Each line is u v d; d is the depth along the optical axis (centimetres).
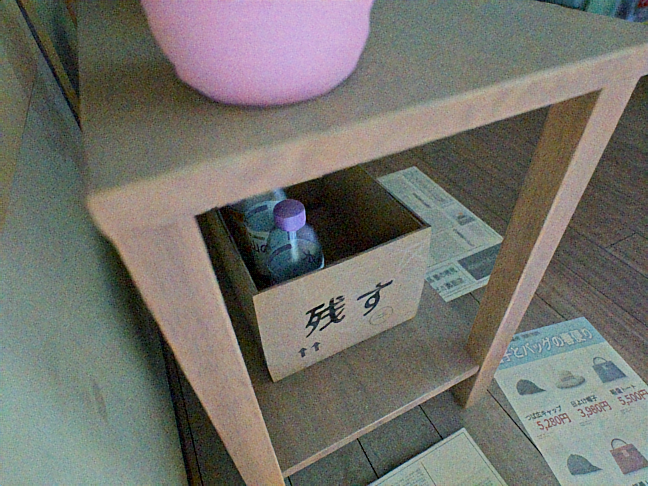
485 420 55.7
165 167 15.1
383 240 55.5
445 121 19.4
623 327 65.9
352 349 52.0
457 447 50.8
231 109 18.8
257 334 44.1
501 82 19.8
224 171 15.6
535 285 40.2
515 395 58.1
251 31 15.3
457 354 50.7
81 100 20.8
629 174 98.4
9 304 22.2
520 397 57.8
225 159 15.5
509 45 23.9
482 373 50.0
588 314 68.1
